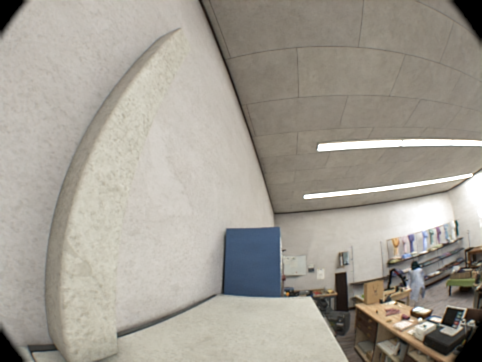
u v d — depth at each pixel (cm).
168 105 40.2
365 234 391.1
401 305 121.4
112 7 16.3
